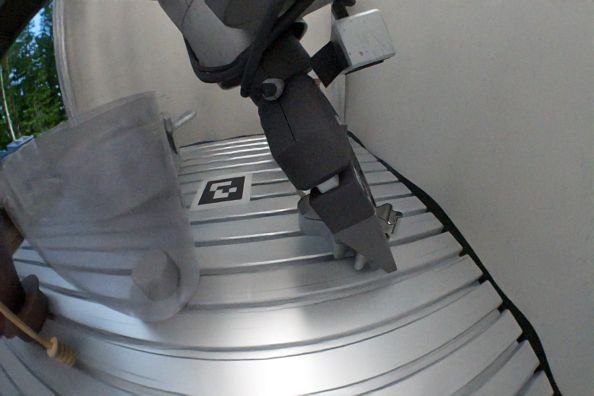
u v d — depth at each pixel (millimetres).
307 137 76
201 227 213
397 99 269
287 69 98
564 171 58
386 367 93
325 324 124
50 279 107
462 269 147
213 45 81
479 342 87
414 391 74
